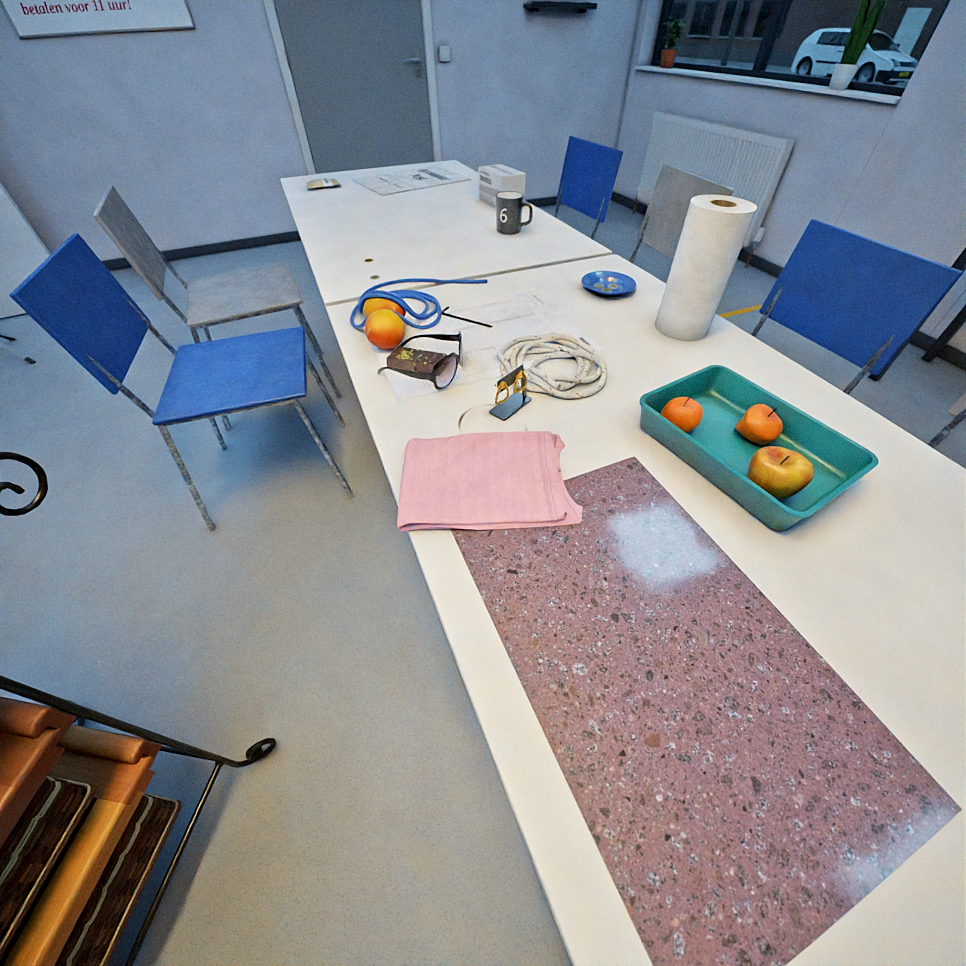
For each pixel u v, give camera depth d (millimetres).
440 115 3132
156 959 762
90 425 1799
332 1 2502
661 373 771
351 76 2778
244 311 1525
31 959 521
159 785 948
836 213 2440
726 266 743
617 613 460
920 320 1002
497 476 574
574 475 599
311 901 824
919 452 636
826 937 294
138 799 667
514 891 839
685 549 516
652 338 854
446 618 456
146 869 722
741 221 687
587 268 1091
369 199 1510
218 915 807
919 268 981
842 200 2391
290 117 2795
